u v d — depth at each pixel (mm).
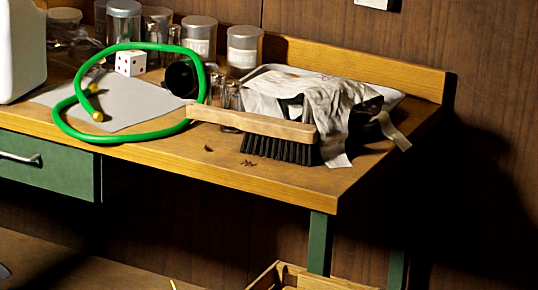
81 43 2965
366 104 2571
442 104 2911
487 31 2827
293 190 2425
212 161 2481
